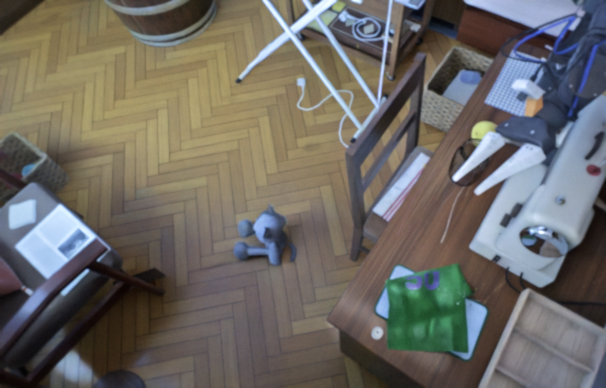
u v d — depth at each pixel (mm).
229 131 2187
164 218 1990
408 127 1392
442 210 1111
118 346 1743
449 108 1924
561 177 825
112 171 2130
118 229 1982
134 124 2253
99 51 2517
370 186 1985
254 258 1869
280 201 1985
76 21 2650
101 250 1313
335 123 2159
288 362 1667
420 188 1144
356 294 1030
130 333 1763
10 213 1570
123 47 2517
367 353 1195
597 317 966
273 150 2114
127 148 2186
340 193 1980
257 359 1681
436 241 1074
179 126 2226
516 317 885
